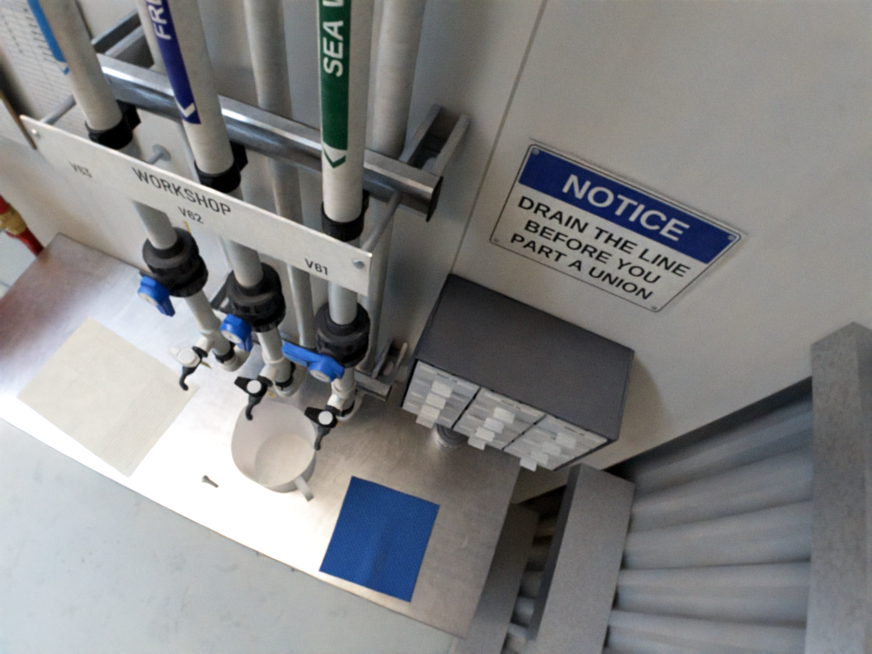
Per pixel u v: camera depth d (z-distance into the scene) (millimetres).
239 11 455
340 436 1040
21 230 1059
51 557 1551
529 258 605
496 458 1073
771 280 494
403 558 945
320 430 794
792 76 327
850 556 383
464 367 632
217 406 1025
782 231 440
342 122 323
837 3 276
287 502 962
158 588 1577
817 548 423
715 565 781
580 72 393
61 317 1052
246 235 422
